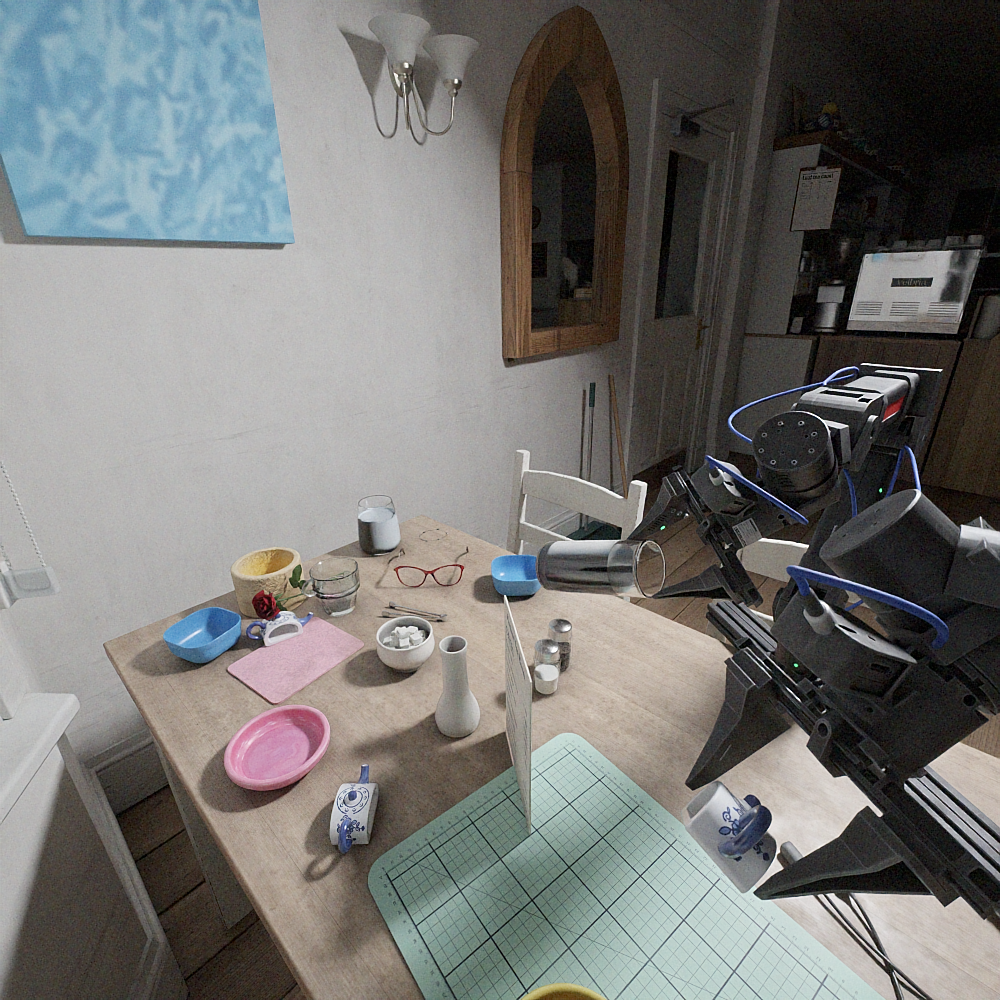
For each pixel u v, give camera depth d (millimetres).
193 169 1154
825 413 519
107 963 847
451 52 1411
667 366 3125
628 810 592
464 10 1577
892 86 4675
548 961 463
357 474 1721
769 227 3554
